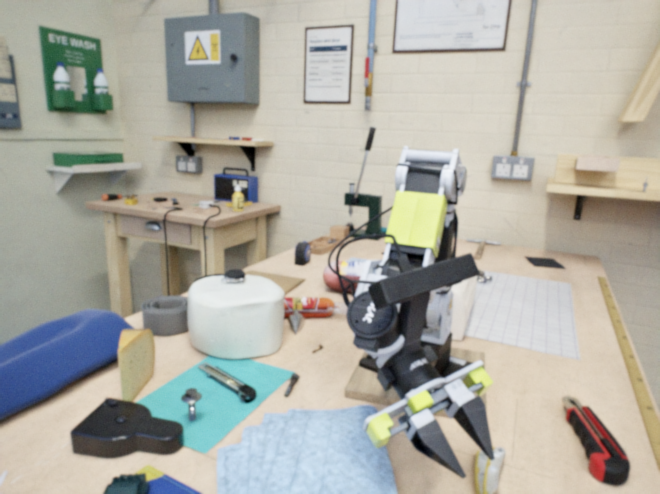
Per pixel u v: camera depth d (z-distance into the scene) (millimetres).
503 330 1014
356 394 730
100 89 2395
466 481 569
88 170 2254
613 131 1649
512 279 1383
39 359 703
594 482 576
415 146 1954
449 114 1870
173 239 2025
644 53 1566
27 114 2153
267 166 2279
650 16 1539
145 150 2590
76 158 2208
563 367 864
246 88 2112
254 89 2168
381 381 550
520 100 1726
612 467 568
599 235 1735
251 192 2244
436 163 647
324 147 2130
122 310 2262
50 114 2251
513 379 814
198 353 862
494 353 909
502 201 1854
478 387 546
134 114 2569
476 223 1915
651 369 1755
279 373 800
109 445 577
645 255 1686
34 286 2296
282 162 2239
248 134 2287
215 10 2160
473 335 982
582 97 1667
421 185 636
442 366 775
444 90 1859
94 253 2582
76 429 590
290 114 2168
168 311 920
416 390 512
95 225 2563
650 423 699
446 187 621
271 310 840
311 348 899
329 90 2056
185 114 2422
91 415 618
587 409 689
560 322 1074
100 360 768
